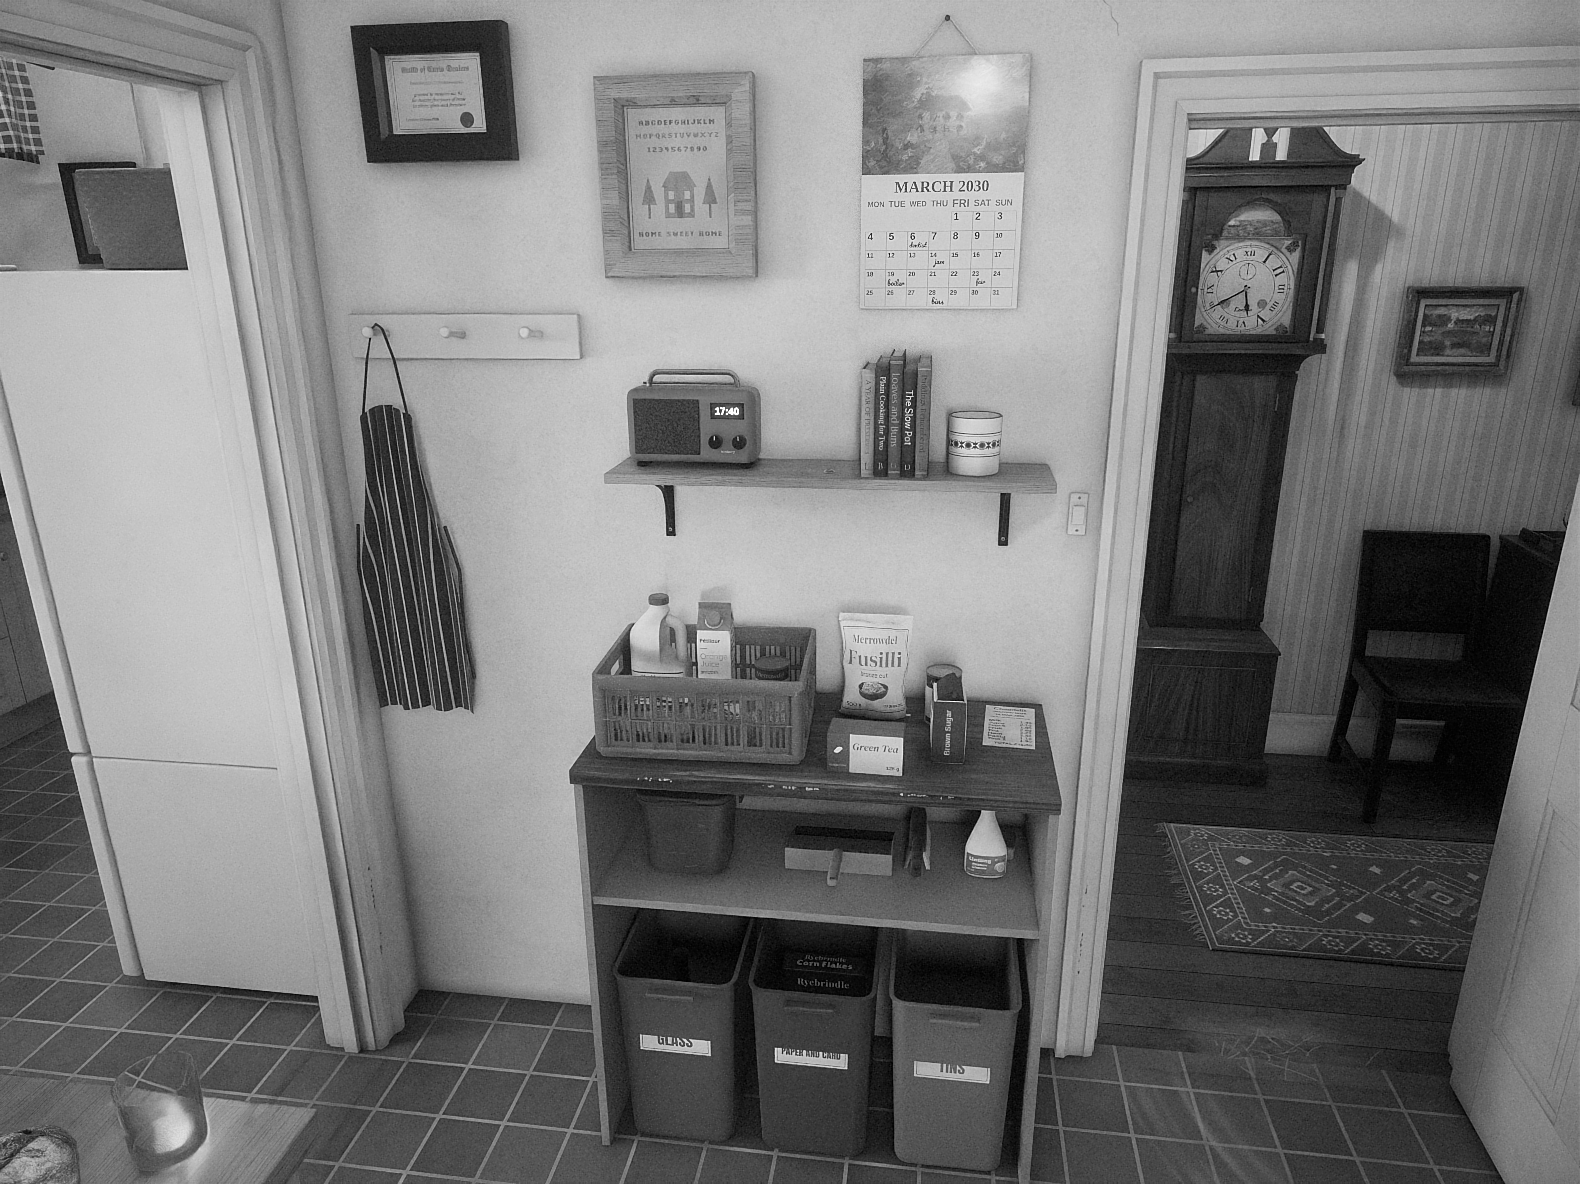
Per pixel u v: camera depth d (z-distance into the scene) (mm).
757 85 1964
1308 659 3886
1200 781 3777
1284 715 3959
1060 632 2209
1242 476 3475
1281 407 3404
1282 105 1839
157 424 2242
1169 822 3515
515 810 2541
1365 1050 2519
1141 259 1947
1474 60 1768
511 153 2025
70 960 2880
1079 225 1960
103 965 2859
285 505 2123
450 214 2119
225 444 2100
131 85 3794
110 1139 1155
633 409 2059
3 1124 1176
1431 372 3488
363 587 2330
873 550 2211
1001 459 2114
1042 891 1937
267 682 2260
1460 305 3435
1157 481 3676
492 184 2089
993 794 1867
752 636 2212
